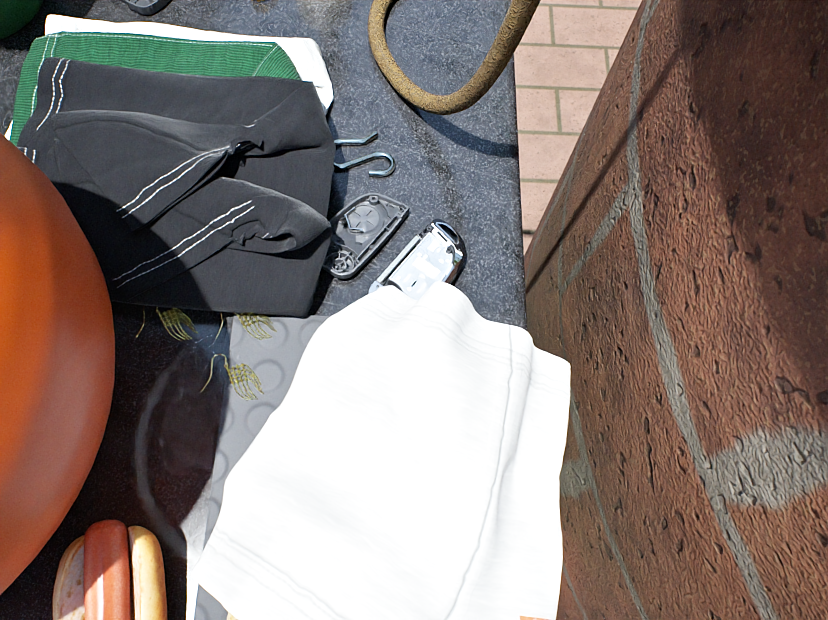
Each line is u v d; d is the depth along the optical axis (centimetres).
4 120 42.0
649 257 38.4
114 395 35.8
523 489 34.3
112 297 36.0
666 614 44.9
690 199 33.2
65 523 33.2
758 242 27.4
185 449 34.9
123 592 29.3
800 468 26.9
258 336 36.9
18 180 23.3
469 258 39.9
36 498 22.2
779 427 27.7
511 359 34.3
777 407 27.6
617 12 122.7
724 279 30.2
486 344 34.3
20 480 21.1
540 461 35.2
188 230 36.2
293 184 37.5
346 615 27.9
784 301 26.2
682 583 40.9
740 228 28.6
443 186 41.7
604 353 46.5
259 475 32.7
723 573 35.4
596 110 58.9
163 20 45.7
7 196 22.1
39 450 21.7
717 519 34.4
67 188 36.8
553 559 33.8
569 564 65.6
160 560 30.5
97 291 25.8
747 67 28.0
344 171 41.8
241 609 28.2
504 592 31.9
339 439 33.3
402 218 40.0
